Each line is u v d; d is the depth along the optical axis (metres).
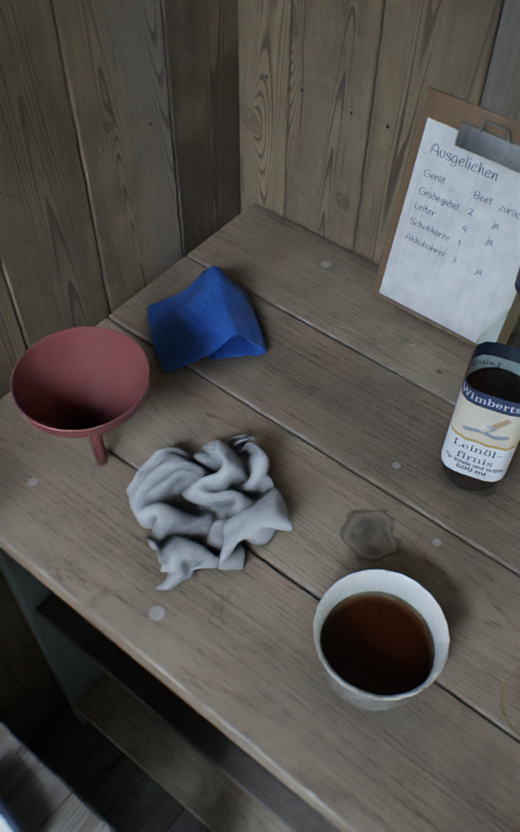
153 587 0.722
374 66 0.830
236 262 0.993
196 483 0.747
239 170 1.050
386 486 0.793
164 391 0.864
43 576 0.734
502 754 0.639
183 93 0.887
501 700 0.665
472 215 0.835
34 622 1.100
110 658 1.041
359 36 0.818
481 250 0.848
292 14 0.855
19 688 1.272
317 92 0.896
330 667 0.628
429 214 0.865
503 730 0.655
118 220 0.905
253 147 1.013
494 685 0.673
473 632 0.702
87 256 0.893
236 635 0.696
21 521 0.761
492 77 0.756
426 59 0.787
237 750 0.974
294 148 0.970
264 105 0.957
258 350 0.899
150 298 0.951
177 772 1.286
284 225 1.039
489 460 0.740
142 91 0.834
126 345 0.744
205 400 0.857
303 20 0.849
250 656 0.684
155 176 0.919
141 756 1.300
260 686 0.669
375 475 0.801
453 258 0.872
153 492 0.760
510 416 0.688
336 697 0.664
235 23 0.899
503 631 0.703
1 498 0.777
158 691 1.016
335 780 0.625
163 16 0.807
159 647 0.688
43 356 0.739
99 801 1.346
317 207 1.008
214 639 0.693
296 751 0.637
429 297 0.914
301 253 1.006
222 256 1.000
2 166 0.736
